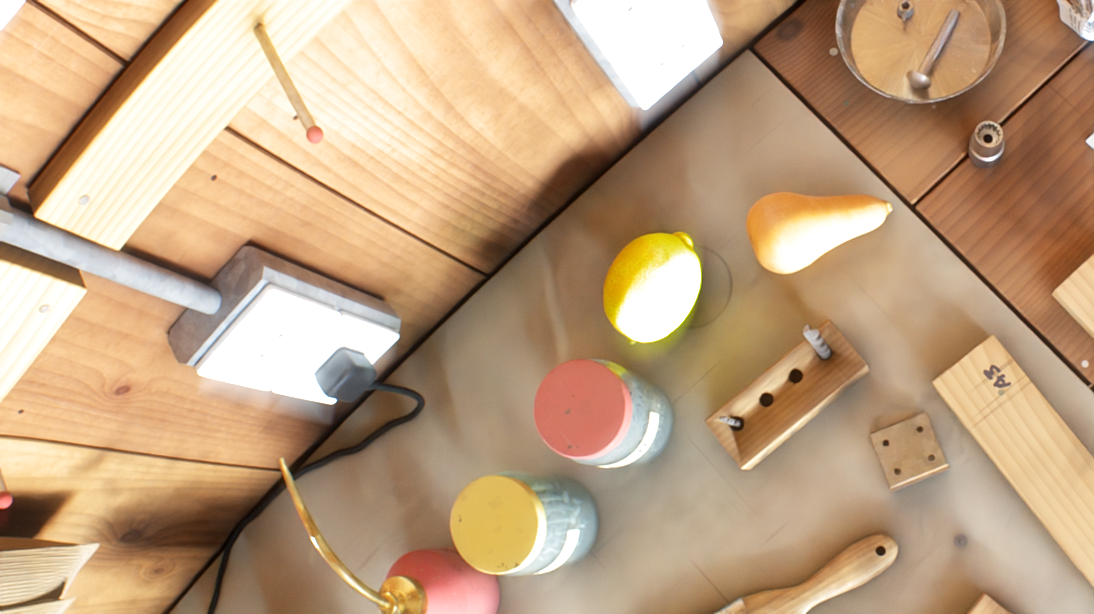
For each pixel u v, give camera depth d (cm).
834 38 87.1
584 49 68.7
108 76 36.2
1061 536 73.0
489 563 62.6
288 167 52.2
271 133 49.0
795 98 85.5
